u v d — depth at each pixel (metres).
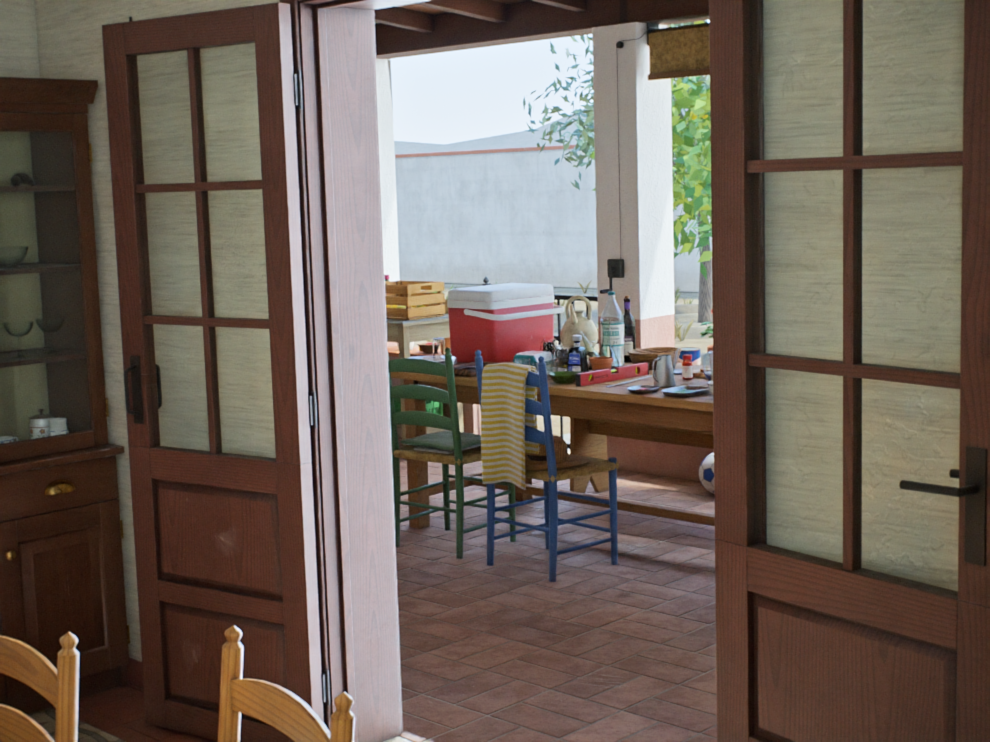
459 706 4.430
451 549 6.341
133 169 4.086
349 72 3.899
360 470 4.023
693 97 10.874
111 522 4.588
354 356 3.979
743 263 2.790
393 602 4.148
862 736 2.669
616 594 5.573
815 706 2.757
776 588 2.805
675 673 4.660
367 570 4.067
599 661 4.800
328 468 3.938
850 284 2.594
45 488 4.412
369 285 4.002
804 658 2.768
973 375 2.392
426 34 8.684
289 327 3.822
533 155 22.179
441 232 23.778
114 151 4.113
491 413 5.823
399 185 24.356
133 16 4.305
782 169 2.696
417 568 6.042
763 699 2.868
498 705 4.422
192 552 4.140
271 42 3.735
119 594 4.626
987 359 2.367
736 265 2.806
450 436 6.427
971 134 2.349
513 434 5.783
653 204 7.780
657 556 6.125
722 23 2.772
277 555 3.962
